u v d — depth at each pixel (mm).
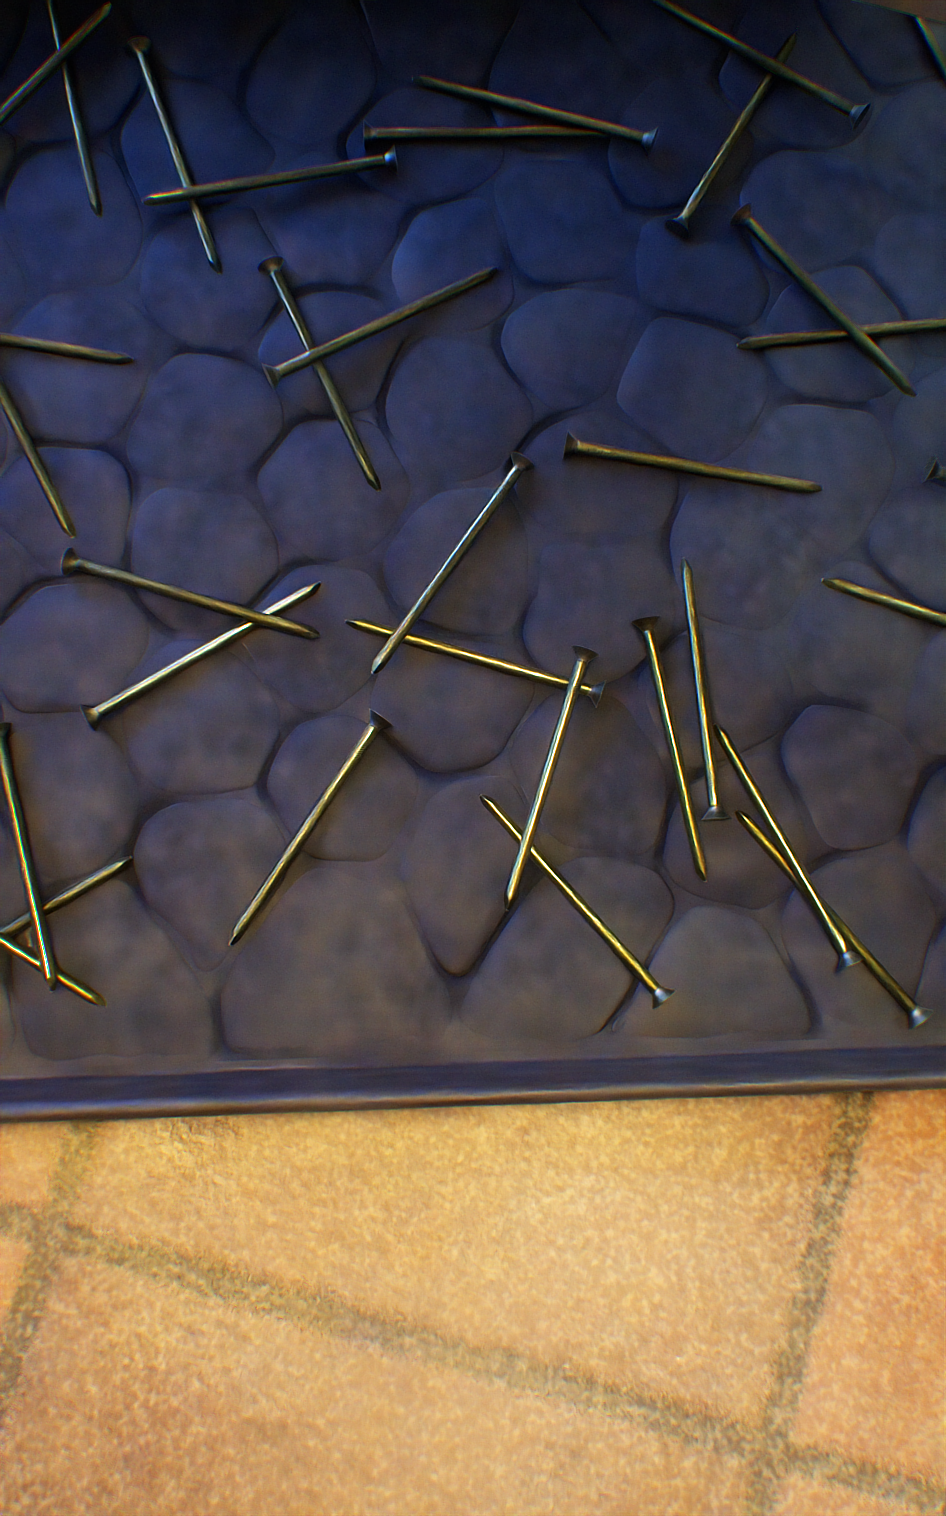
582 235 446
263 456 438
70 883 419
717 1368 404
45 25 456
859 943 412
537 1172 411
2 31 456
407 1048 412
